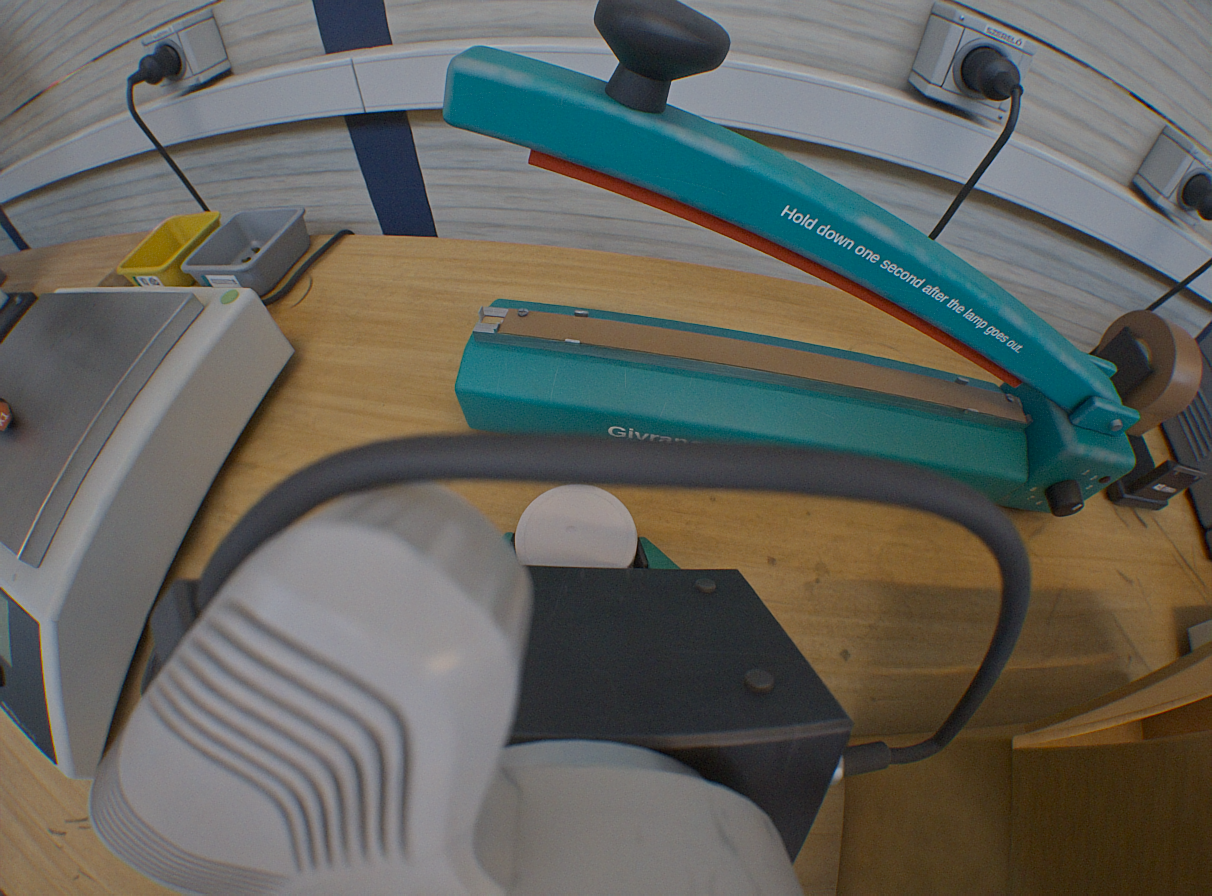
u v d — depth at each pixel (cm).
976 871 9.1
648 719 7.7
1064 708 19.8
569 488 22.2
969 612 23.8
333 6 29.8
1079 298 40.8
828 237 17.1
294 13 30.0
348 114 39.9
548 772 5.4
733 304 38.0
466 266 40.1
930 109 28.1
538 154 17.3
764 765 7.4
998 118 25.9
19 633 13.7
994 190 31.7
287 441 29.5
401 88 34.1
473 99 14.6
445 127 41.0
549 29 31.9
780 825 7.8
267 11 29.4
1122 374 27.8
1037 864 6.8
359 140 42.6
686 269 40.5
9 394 19.5
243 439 29.5
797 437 24.9
